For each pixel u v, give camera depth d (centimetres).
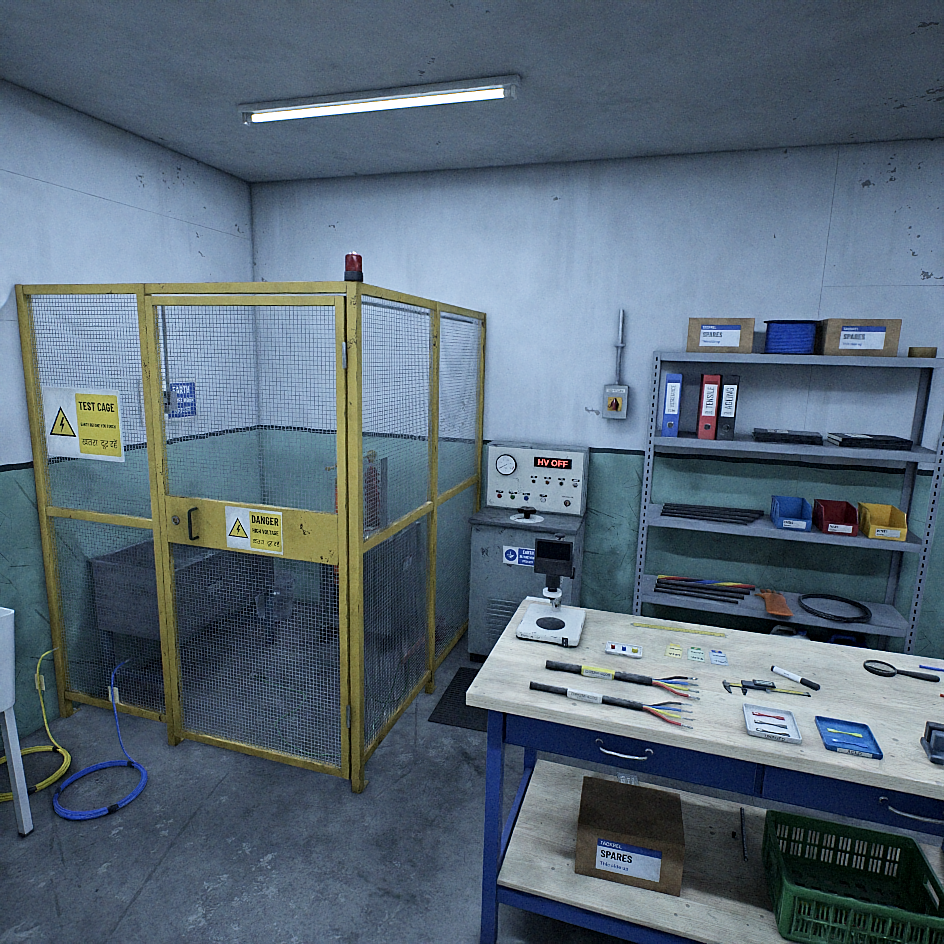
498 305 364.2
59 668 293.4
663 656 192.2
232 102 268.7
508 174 350.0
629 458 356.2
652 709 160.7
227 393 394.7
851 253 306.8
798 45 207.9
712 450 341.9
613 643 198.9
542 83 242.0
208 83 250.0
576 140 304.9
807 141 298.0
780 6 185.4
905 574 323.4
